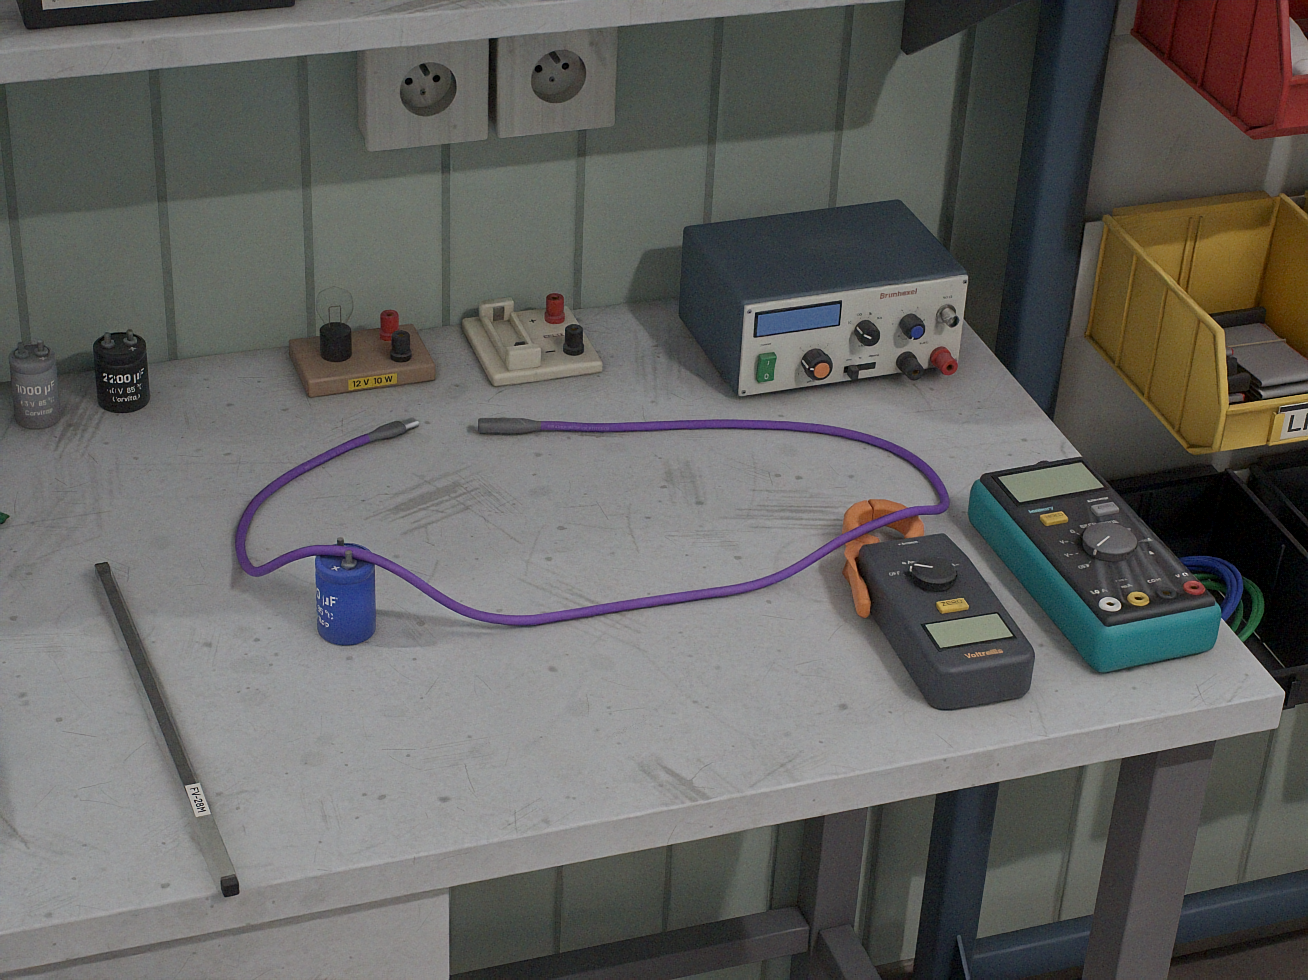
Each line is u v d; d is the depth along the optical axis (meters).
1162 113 1.843
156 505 1.642
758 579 1.589
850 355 1.786
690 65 1.808
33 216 1.707
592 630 1.551
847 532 1.598
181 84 1.692
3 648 1.510
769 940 2.225
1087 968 1.708
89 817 1.389
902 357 1.797
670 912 2.251
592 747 1.458
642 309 1.884
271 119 1.726
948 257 1.802
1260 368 1.830
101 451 1.692
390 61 1.691
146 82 1.683
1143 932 1.654
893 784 1.464
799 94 1.849
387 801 1.411
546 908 2.199
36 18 1.416
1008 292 1.896
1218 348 1.725
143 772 1.422
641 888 2.224
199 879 1.352
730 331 1.763
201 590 1.567
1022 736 1.484
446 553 1.612
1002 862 2.356
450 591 1.578
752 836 2.233
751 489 1.689
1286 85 1.603
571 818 1.406
